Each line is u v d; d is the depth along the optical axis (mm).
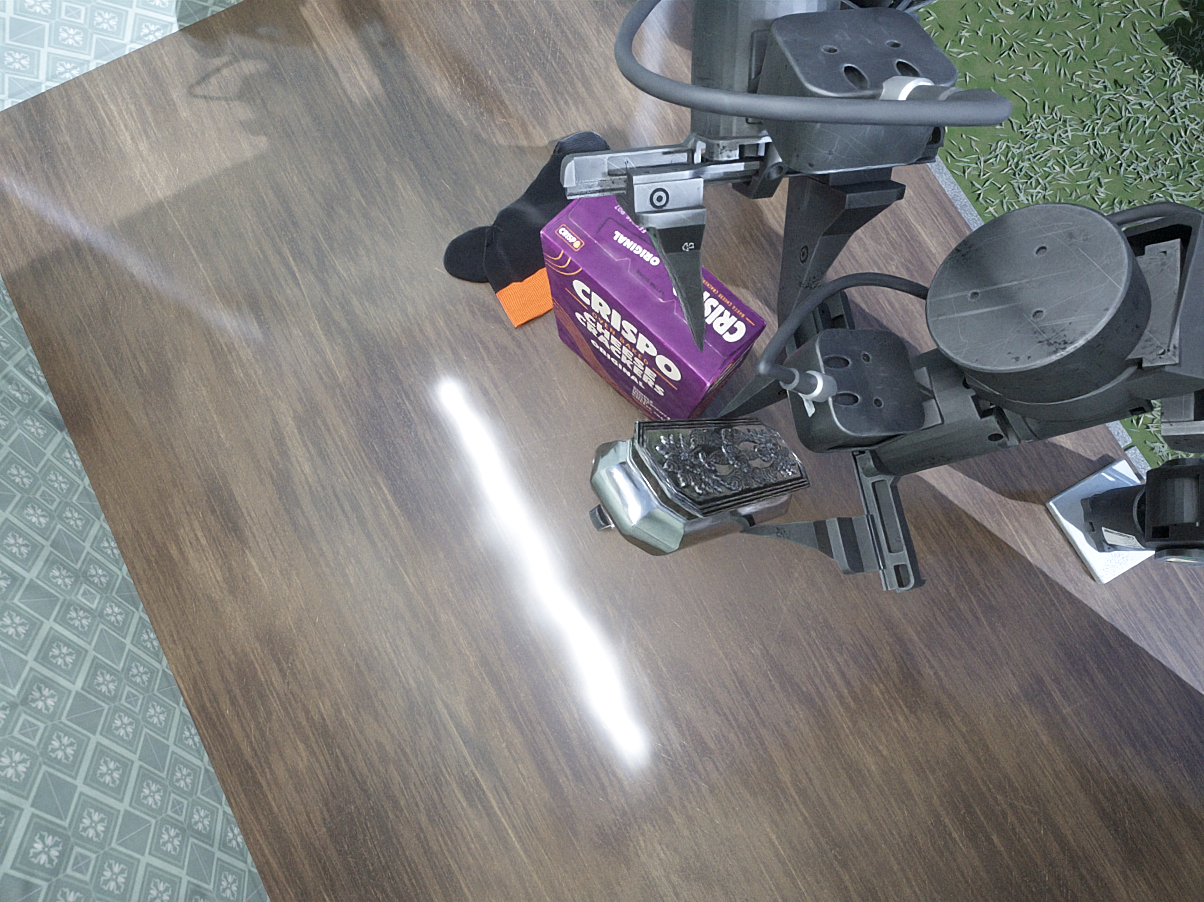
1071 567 612
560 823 575
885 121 146
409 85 691
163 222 664
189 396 635
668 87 163
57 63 670
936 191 674
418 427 631
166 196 669
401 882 566
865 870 570
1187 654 600
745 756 584
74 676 492
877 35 191
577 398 637
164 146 678
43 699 458
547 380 639
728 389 639
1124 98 1535
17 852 390
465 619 602
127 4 654
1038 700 593
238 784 579
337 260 659
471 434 630
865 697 593
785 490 386
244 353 642
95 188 670
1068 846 573
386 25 702
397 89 690
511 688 593
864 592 608
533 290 646
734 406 396
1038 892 567
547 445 629
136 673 553
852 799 579
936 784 581
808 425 261
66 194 669
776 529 366
